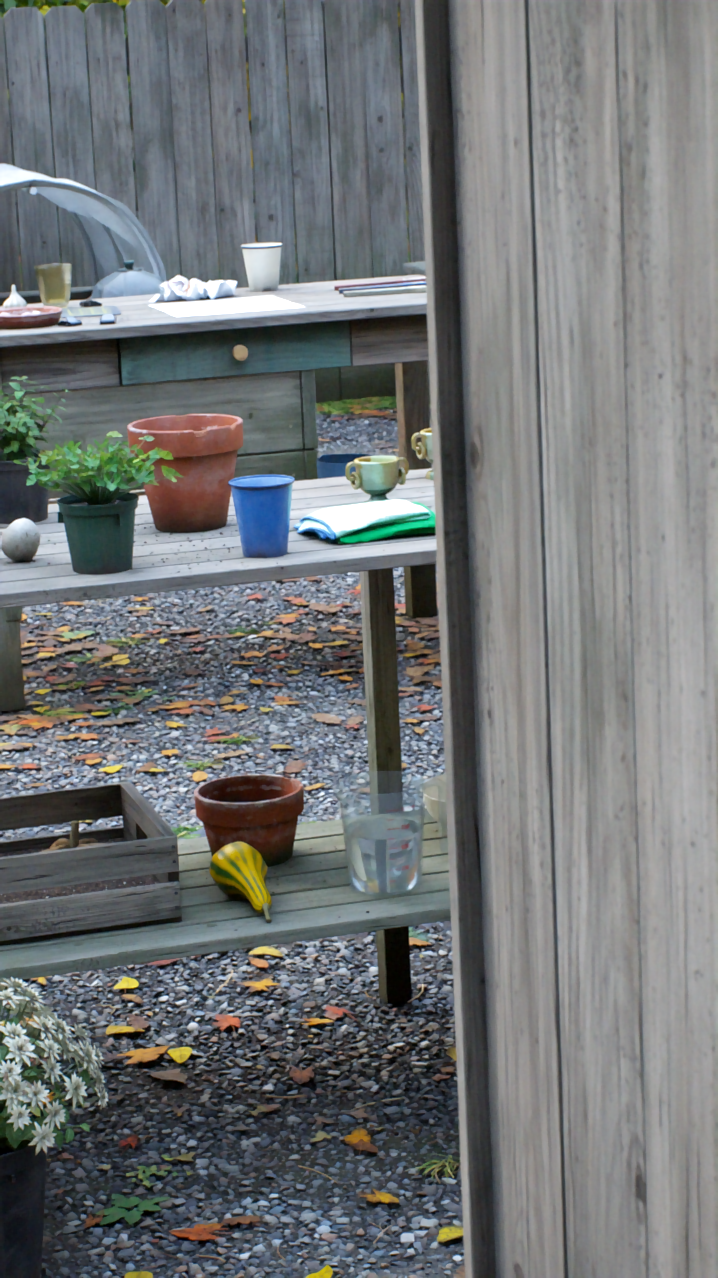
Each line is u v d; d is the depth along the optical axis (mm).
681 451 1499
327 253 10639
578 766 1700
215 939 3777
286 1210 3668
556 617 1710
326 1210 3663
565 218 1626
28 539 3705
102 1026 4352
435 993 4431
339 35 10491
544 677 1737
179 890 3837
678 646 1531
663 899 1590
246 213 10523
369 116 10583
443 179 1799
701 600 1494
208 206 10476
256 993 4469
